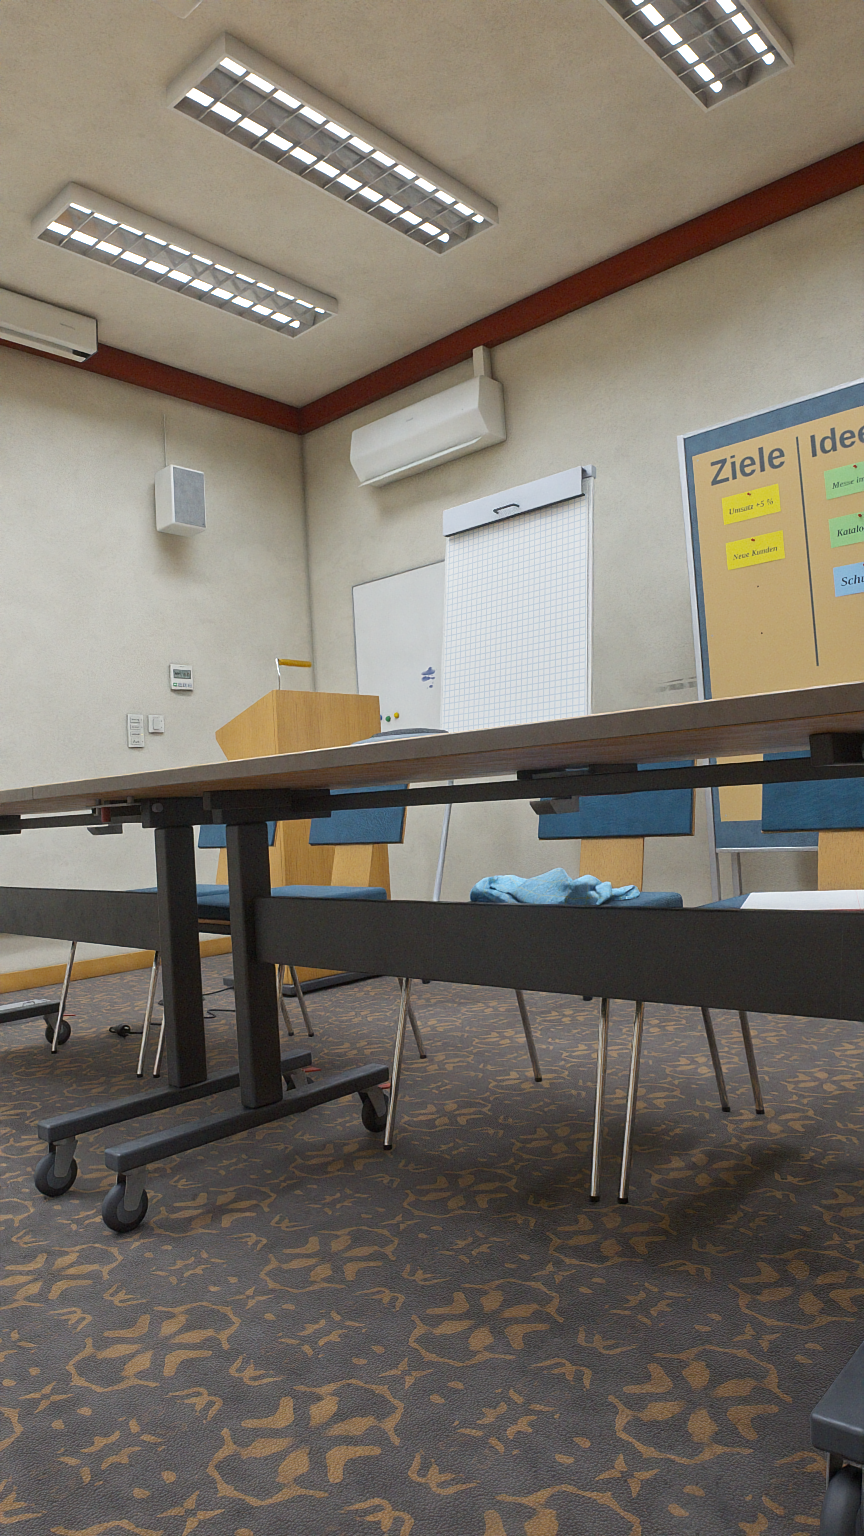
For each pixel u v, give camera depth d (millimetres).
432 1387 1069
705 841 3748
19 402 4136
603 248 3861
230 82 2787
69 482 4290
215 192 3349
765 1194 1533
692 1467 903
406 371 4717
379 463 4718
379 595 4931
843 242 3355
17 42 2589
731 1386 1030
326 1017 3114
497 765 1297
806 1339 1109
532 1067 2256
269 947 1724
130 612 4478
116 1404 1061
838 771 1165
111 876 4305
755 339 3586
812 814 1857
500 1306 1242
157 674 4562
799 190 3388
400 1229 1497
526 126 3104
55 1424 1025
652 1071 2277
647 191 3490
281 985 2222
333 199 3439
